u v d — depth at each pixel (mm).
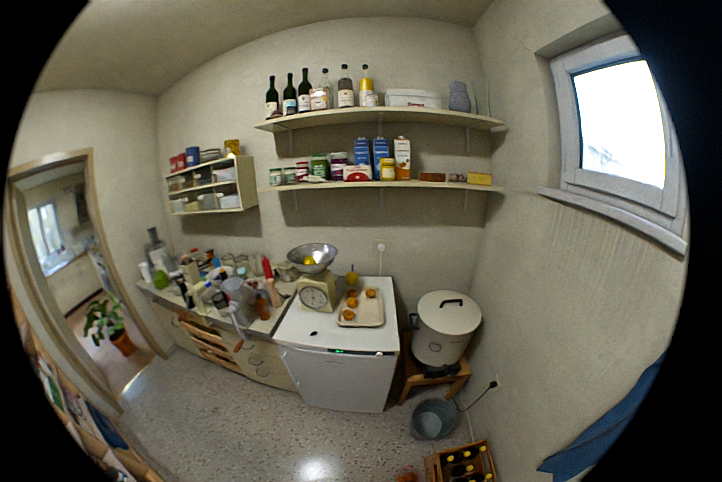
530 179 577
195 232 1346
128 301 847
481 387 722
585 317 238
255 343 873
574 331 268
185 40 516
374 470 509
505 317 713
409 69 800
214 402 861
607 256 192
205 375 1079
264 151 1061
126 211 907
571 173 370
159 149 1147
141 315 957
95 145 489
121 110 633
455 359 790
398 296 1257
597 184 248
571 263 351
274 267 1229
